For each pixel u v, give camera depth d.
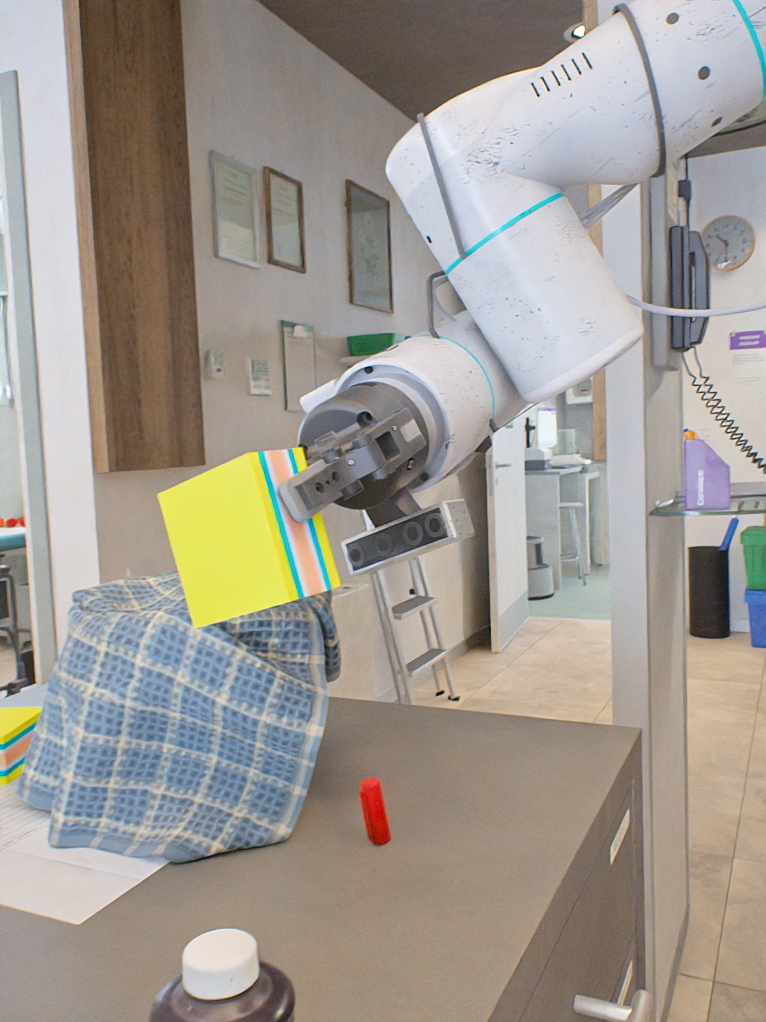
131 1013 0.406
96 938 0.470
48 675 2.441
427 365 0.592
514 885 0.507
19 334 2.377
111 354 2.314
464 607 4.877
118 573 2.414
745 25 0.554
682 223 5.055
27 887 0.527
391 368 0.605
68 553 2.386
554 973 0.504
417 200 0.622
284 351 3.177
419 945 0.451
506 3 3.121
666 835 1.805
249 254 2.978
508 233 0.599
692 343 1.639
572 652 4.778
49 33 2.258
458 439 0.594
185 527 0.473
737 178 4.913
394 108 4.056
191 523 0.470
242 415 2.950
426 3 3.098
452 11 3.164
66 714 0.620
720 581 4.923
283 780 0.581
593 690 4.064
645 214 1.584
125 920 0.486
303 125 3.316
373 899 0.498
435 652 3.915
